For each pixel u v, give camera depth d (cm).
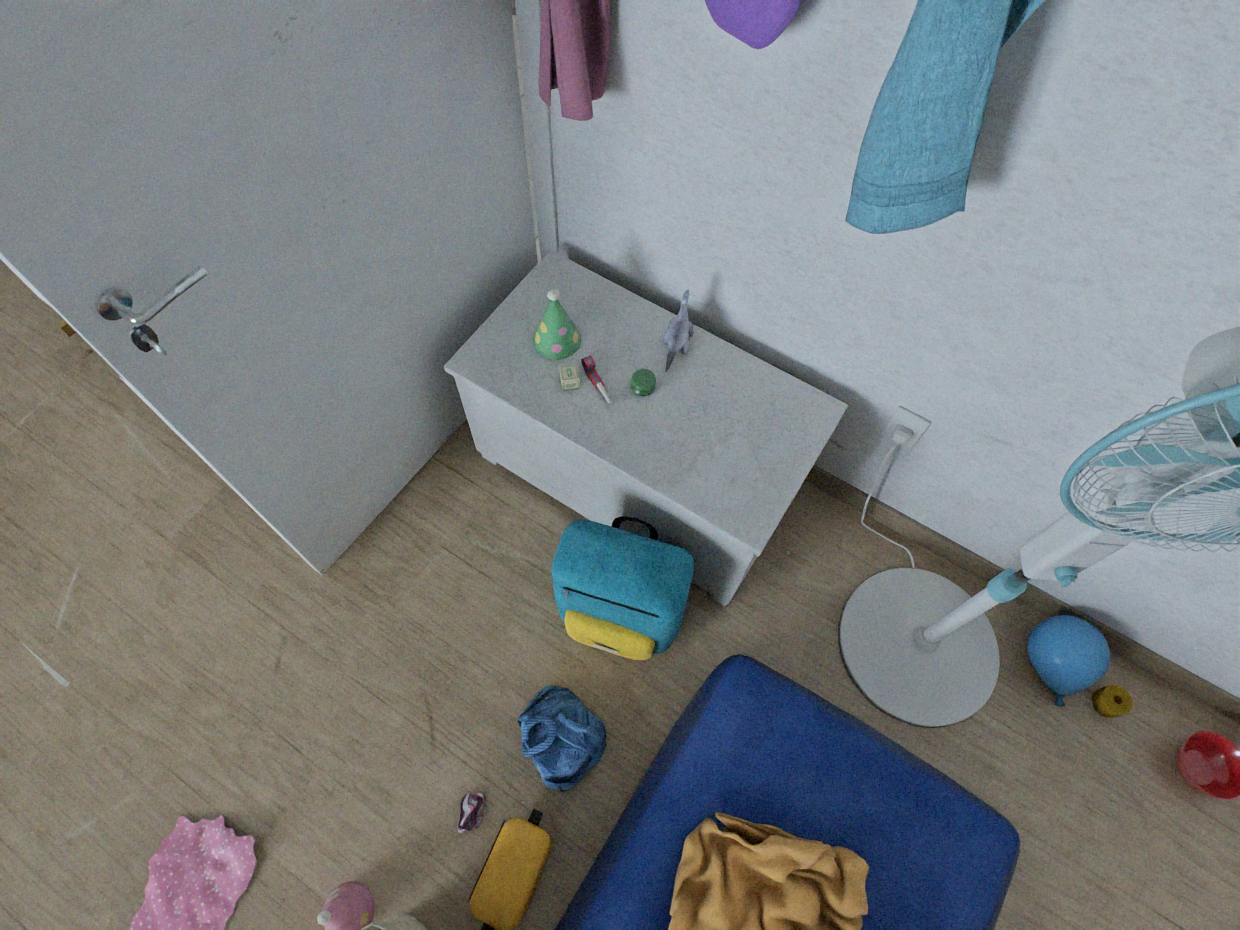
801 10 111.5
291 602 191.4
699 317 182.0
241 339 128.5
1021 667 186.8
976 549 190.2
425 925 159.8
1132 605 172.3
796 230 144.2
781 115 126.9
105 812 168.6
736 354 173.0
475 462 210.6
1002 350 138.2
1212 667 173.0
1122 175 103.7
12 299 234.1
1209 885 165.4
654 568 155.7
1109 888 164.9
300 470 162.2
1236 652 164.4
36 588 192.0
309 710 179.5
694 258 166.8
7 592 191.3
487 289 187.8
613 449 161.2
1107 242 112.0
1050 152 106.8
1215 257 104.9
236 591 192.5
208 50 97.5
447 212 157.8
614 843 153.8
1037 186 111.6
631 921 142.9
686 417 165.1
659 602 153.6
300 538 176.2
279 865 164.4
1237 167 95.2
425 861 165.3
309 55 110.4
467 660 185.5
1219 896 164.4
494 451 199.1
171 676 182.5
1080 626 175.8
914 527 196.3
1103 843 169.0
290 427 151.8
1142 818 171.4
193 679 182.3
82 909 159.9
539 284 181.5
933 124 98.3
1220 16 84.9
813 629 190.4
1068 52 96.2
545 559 197.8
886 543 201.4
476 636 188.2
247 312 126.4
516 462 195.9
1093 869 166.5
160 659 184.3
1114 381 129.7
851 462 192.2
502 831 160.0
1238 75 88.1
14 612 189.0
